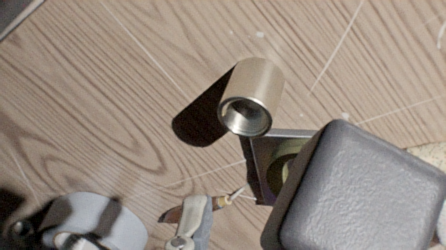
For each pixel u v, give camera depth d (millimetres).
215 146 469
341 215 83
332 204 83
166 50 406
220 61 399
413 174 86
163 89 437
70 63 446
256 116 392
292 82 395
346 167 85
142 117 468
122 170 533
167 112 455
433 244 463
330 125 88
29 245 666
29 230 657
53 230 568
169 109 452
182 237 214
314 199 83
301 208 83
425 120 385
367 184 84
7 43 449
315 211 82
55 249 600
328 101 398
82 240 631
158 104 451
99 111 479
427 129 390
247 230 547
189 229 219
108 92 458
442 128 386
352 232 82
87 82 456
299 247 81
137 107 461
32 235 657
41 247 691
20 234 671
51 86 473
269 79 374
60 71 456
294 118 420
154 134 480
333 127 87
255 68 377
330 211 83
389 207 84
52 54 444
